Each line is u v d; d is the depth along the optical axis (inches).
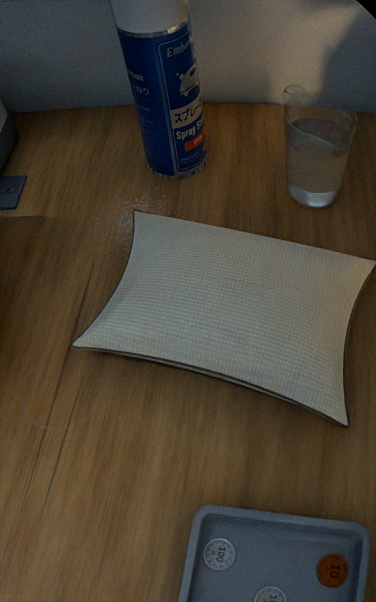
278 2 15.49
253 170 18.67
